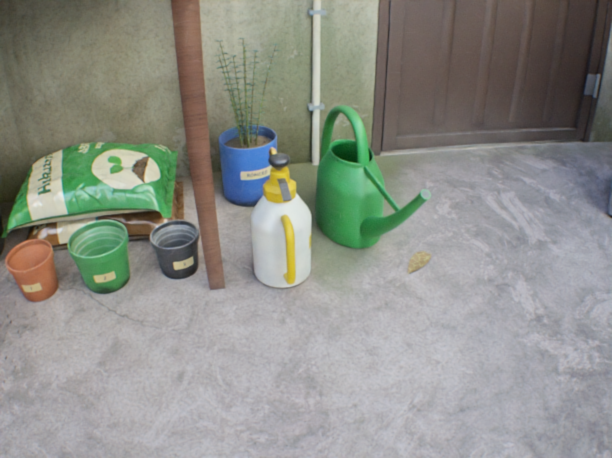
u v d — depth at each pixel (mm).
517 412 855
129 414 852
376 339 1015
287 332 1030
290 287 1139
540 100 1670
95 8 1188
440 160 1625
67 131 1362
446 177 1537
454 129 1667
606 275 1160
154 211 1253
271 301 1103
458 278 1162
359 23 1380
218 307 1086
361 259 1219
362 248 1253
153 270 1180
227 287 1137
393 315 1069
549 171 1591
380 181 1197
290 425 850
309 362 967
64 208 1143
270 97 1454
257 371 948
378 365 960
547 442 794
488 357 967
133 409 862
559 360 949
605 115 1744
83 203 1148
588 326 1022
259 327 1041
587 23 1525
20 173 1391
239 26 1316
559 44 1547
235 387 915
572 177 1564
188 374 936
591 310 1062
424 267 1195
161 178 1239
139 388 902
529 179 1542
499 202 1428
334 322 1054
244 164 1320
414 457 793
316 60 1397
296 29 1355
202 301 1099
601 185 1529
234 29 1317
